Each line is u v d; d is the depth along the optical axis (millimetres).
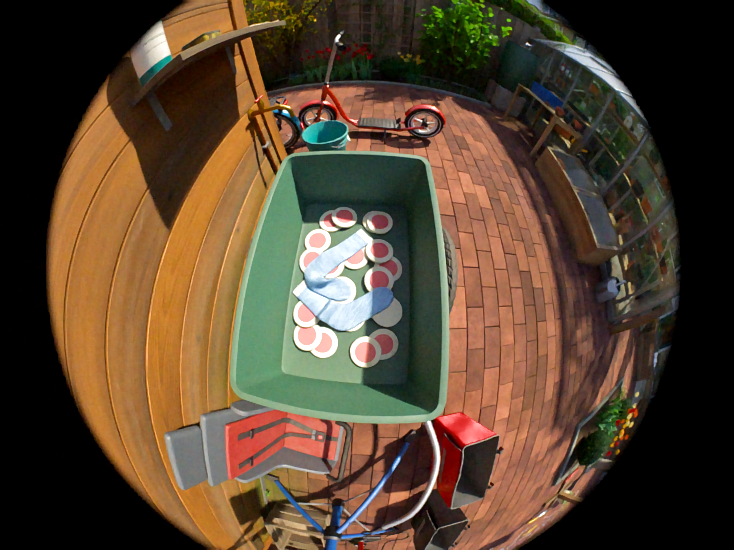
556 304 859
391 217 775
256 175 702
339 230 755
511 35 725
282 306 612
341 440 630
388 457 630
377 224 741
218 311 534
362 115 1458
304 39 1436
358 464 616
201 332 441
